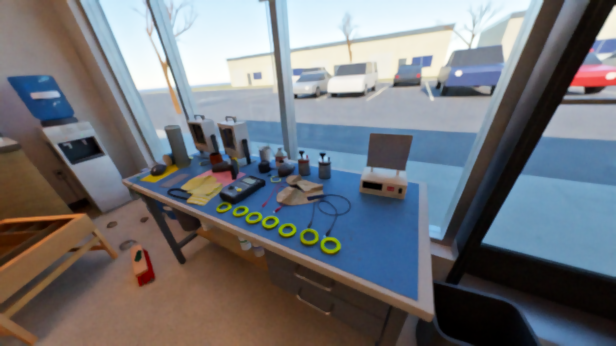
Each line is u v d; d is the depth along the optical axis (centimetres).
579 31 51.6
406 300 42.5
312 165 108.2
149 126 233.5
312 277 61.4
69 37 194.5
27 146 186.3
